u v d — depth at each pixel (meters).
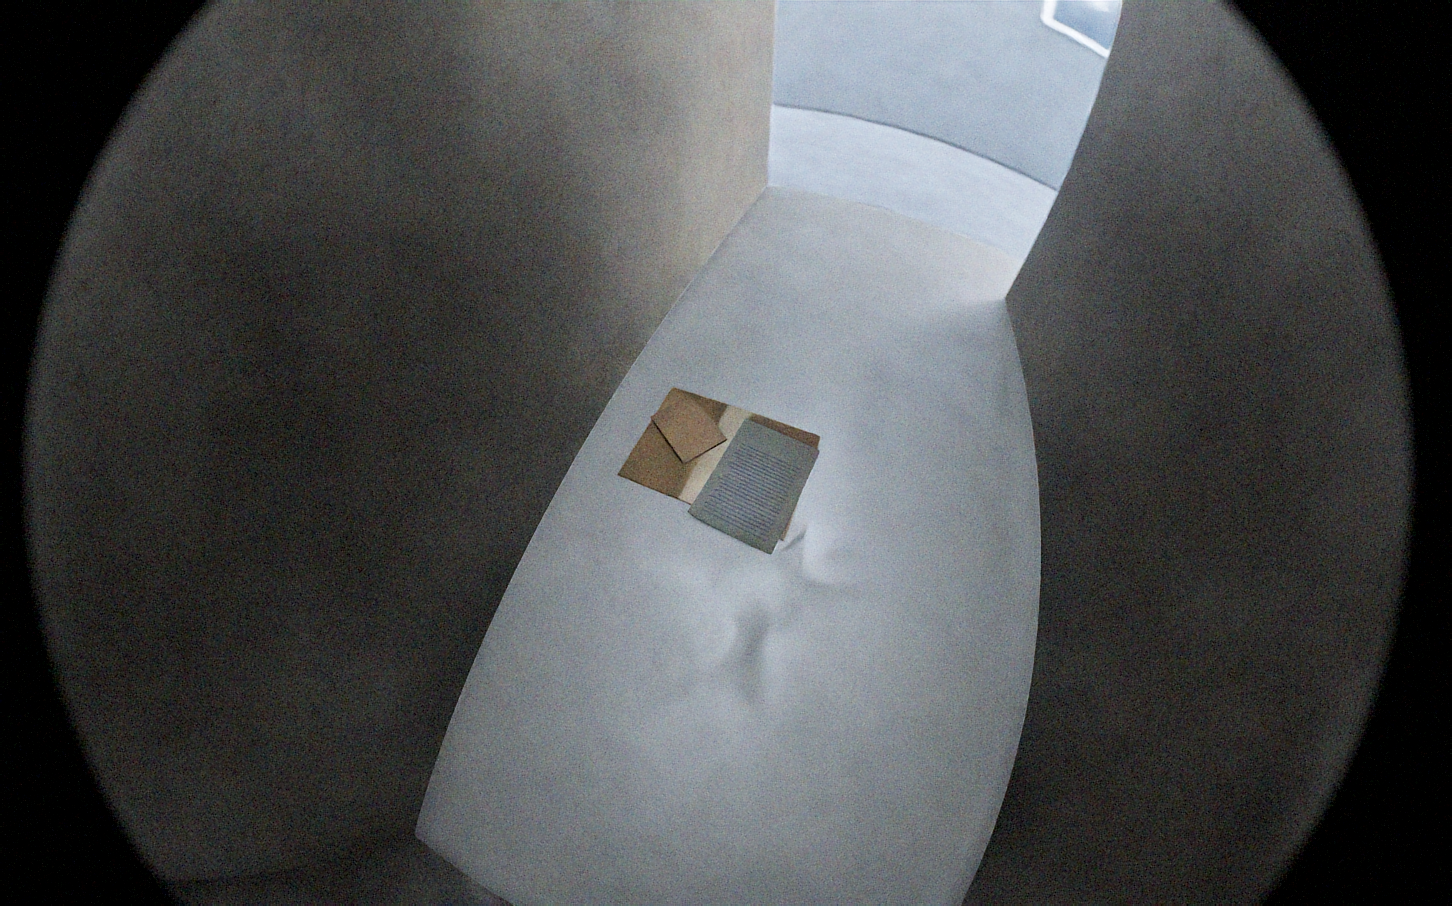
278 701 0.171
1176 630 0.220
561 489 0.651
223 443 0.129
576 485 0.655
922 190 1.405
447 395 0.362
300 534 0.213
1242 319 0.150
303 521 0.215
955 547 0.590
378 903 0.151
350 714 0.264
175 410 0.082
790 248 1.012
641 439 0.693
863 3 1.313
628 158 0.490
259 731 0.138
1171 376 0.299
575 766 0.438
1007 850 0.292
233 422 0.135
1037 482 0.645
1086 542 0.451
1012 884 0.234
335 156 0.133
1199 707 0.141
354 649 0.279
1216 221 0.151
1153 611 0.269
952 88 1.667
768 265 0.964
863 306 0.883
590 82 0.331
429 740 0.403
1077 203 0.517
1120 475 0.400
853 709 0.478
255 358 0.142
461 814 0.376
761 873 0.359
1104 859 0.139
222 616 0.126
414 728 0.372
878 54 1.665
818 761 0.444
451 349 0.346
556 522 0.622
